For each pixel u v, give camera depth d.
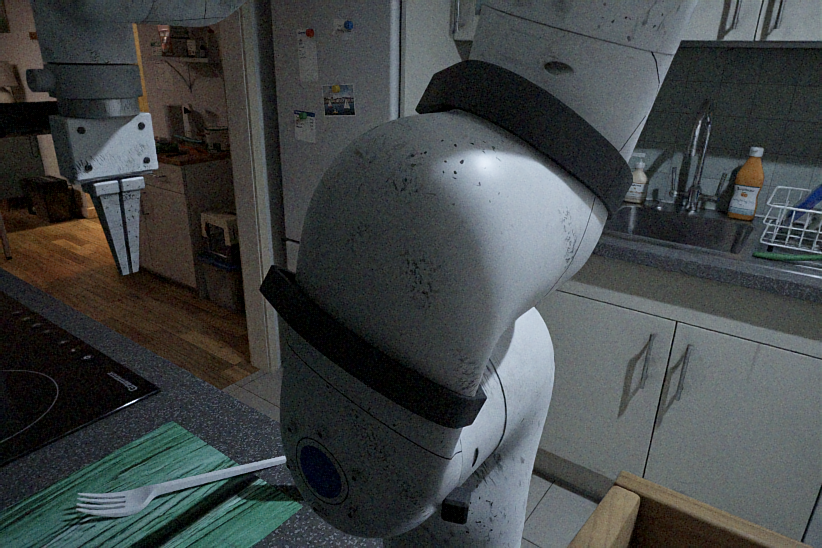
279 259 2.435
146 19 0.440
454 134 0.190
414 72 1.773
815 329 1.296
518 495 0.333
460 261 0.180
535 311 0.333
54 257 3.896
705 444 1.528
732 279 1.334
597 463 1.750
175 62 3.473
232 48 2.070
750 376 1.410
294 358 0.243
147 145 0.538
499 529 0.331
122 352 0.898
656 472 1.639
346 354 0.202
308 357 0.232
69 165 0.495
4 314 1.002
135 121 0.524
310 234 0.216
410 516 0.239
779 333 1.343
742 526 0.194
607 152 0.222
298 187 2.131
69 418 0.725
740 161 1.781
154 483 0.627
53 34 0.456
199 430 0.718
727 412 1.469
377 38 1.725
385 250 0.189
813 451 1.373
